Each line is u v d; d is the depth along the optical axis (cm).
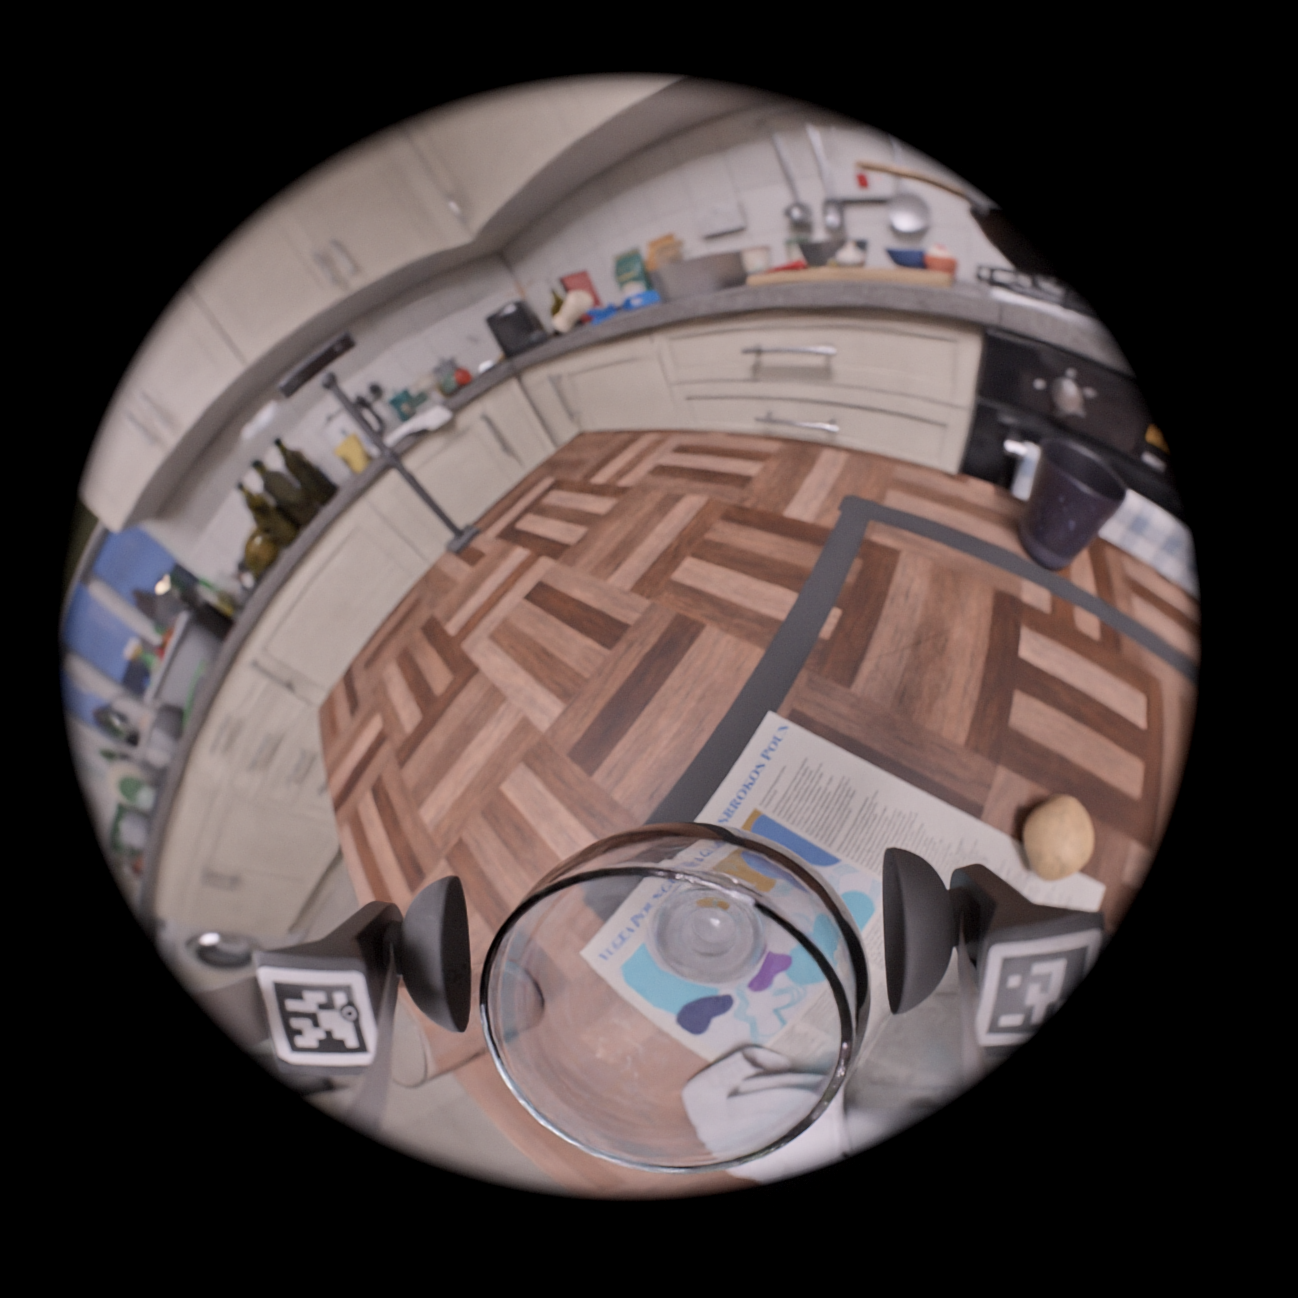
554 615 34.4
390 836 26.2
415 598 49.9
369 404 84.5
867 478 29.7
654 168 40.1
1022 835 10.0
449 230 56.6
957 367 25.0
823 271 27.1
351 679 45.4
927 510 24.8
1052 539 14.1
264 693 65.2
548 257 85.7
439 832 24.8
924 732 16.5
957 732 15.4
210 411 39.7
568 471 53.9
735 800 19.2
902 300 22.1
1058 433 18.1
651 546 34.9
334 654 80.5
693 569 31.1
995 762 13.2
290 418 73.1
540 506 49.8
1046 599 15.6
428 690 35.6
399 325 83.9
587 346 64.8
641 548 35.3
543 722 27.6
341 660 82.8
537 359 73.9
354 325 71.5
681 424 71.9
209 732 51.7
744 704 22.5
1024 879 8.5
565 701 28.0
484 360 117.3
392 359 90.3
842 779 17.4
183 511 52.9
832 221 34.6
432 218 49.7
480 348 112.9
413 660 40.2
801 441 37.1
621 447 52.3
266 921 67.8
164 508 45.8
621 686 26.9
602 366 69.1
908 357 29.7
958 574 20.5
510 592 39.6
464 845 23.4
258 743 65.7
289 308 40.0
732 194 41.2
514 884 20.4
